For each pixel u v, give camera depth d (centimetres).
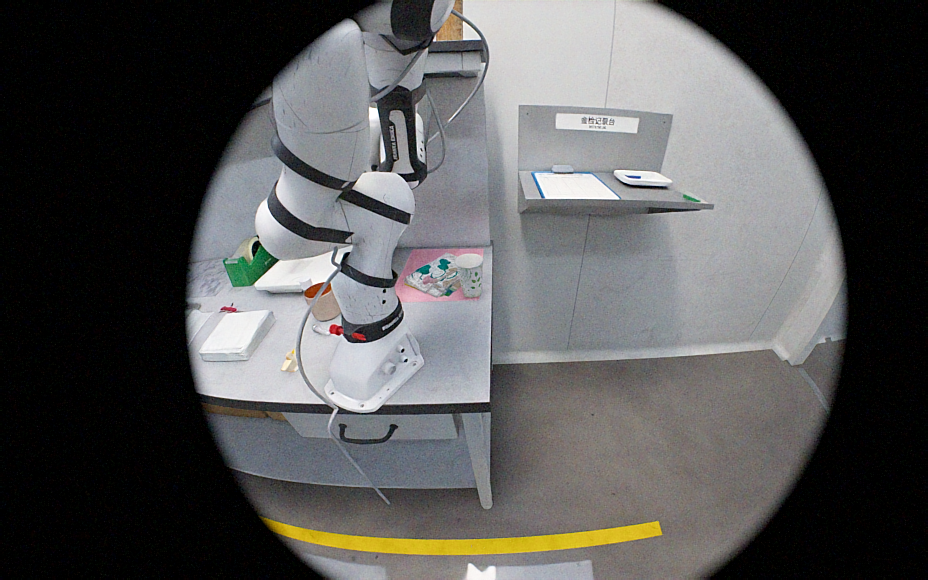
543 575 86.5
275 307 79.1
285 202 35.1
